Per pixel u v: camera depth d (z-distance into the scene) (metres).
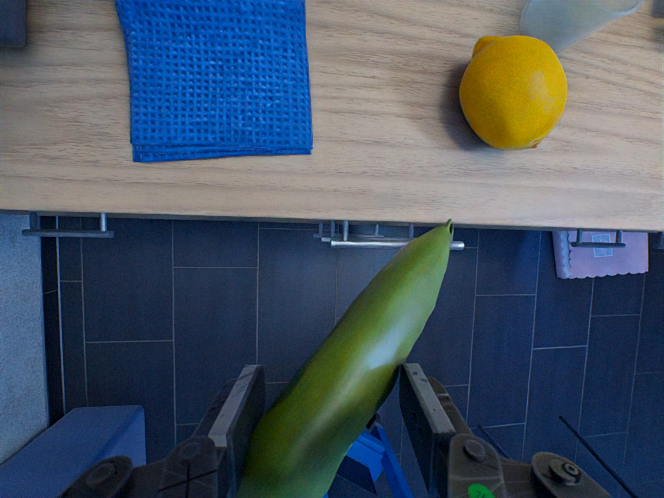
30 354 0.842
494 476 0.062
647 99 0.293
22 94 0.210
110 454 0.801
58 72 0.213
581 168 0.286
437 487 0.077
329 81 0.244
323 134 0.246
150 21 0.211
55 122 0.215
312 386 0.100
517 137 0.220
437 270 0.139
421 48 0.254
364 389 0.102
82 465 0.726
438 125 0.260
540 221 0.283
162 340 0.995
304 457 0.087
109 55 0.218
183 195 0.232
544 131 0.216
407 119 0.256
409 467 1.170
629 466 1.350
